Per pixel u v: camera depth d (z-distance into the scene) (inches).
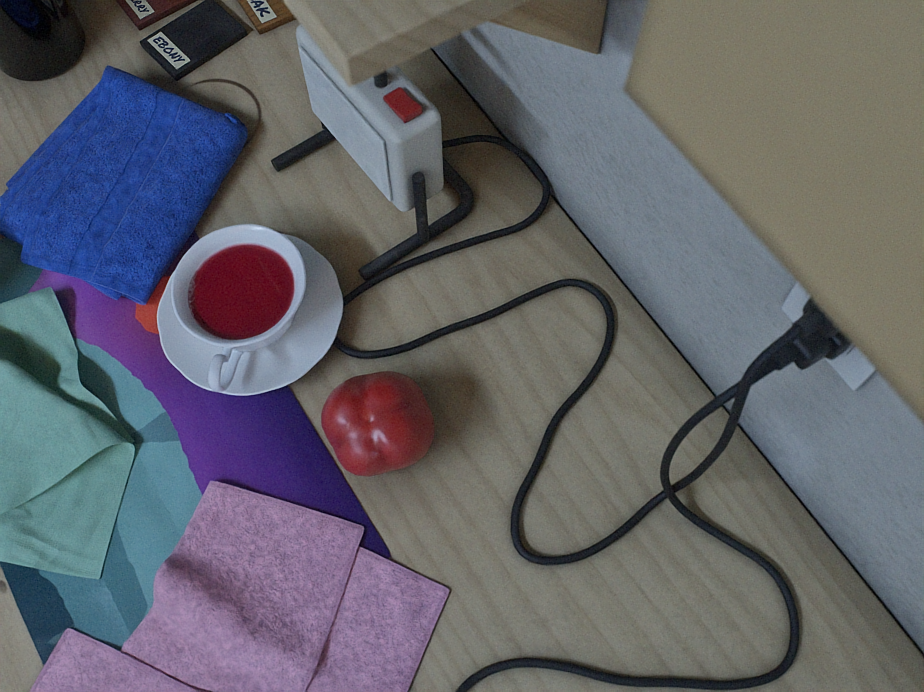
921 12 8.56
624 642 26.27
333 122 29.86
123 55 35.45
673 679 25.63
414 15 15.29
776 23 10.00
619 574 27.08
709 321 27.49
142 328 30.41
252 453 28.63
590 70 26.09
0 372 28.34
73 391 28.69
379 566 27.07
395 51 15.45
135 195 31.35
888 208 9.87
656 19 11.74
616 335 30.33
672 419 29.09
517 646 26.25
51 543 27.30
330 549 27.19
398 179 28.23
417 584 26.89
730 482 28.23
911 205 9.57
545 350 30.11
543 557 27.07
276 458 28.56
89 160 32.02
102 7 36.51
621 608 26.67
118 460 28.44
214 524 27.40
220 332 28.26
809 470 26.75
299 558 27.08
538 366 29.88
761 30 10.23
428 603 26.66
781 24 9.94
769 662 26.01
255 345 28.46
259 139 33.72
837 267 11.04
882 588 26.46
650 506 27.55
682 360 29.94
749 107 11.02
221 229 29.16
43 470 27.90
